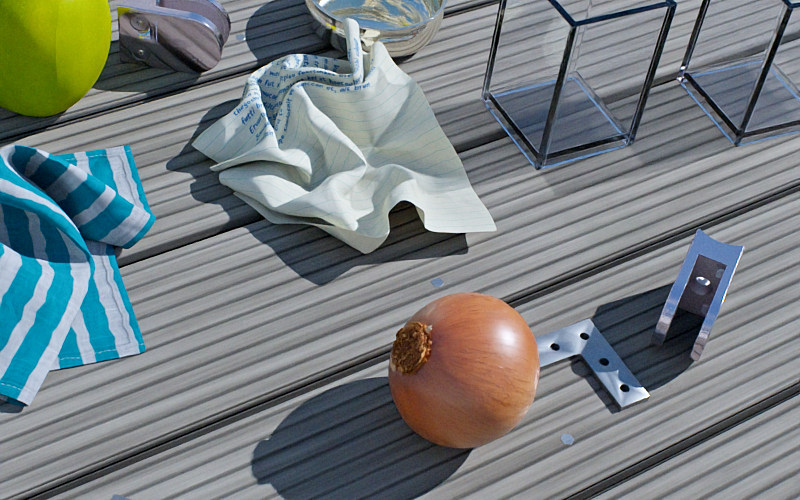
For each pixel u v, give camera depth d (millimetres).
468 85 890
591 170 845
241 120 795
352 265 763
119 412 673
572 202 822
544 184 831
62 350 695
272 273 752
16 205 707
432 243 783
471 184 823
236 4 923
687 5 987
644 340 749
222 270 749
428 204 794
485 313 646
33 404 670
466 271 771
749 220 829
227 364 703
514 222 804
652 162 858
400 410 658
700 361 743
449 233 791
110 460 655
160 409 677
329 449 672
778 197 864
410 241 782
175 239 764
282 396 701
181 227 768
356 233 748
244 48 890
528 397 648
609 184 838
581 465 683
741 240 816
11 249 710
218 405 683
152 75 859
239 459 661
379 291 752
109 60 864
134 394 682
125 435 664
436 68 899
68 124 829
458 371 632
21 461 646
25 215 739
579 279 792
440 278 764
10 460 646
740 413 727
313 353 715
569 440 693
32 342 680
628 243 803
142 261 747
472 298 657
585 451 690
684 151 869
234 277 746
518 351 641
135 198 777
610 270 784
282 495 650
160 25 839
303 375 703
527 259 783
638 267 789
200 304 729
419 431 655
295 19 919
